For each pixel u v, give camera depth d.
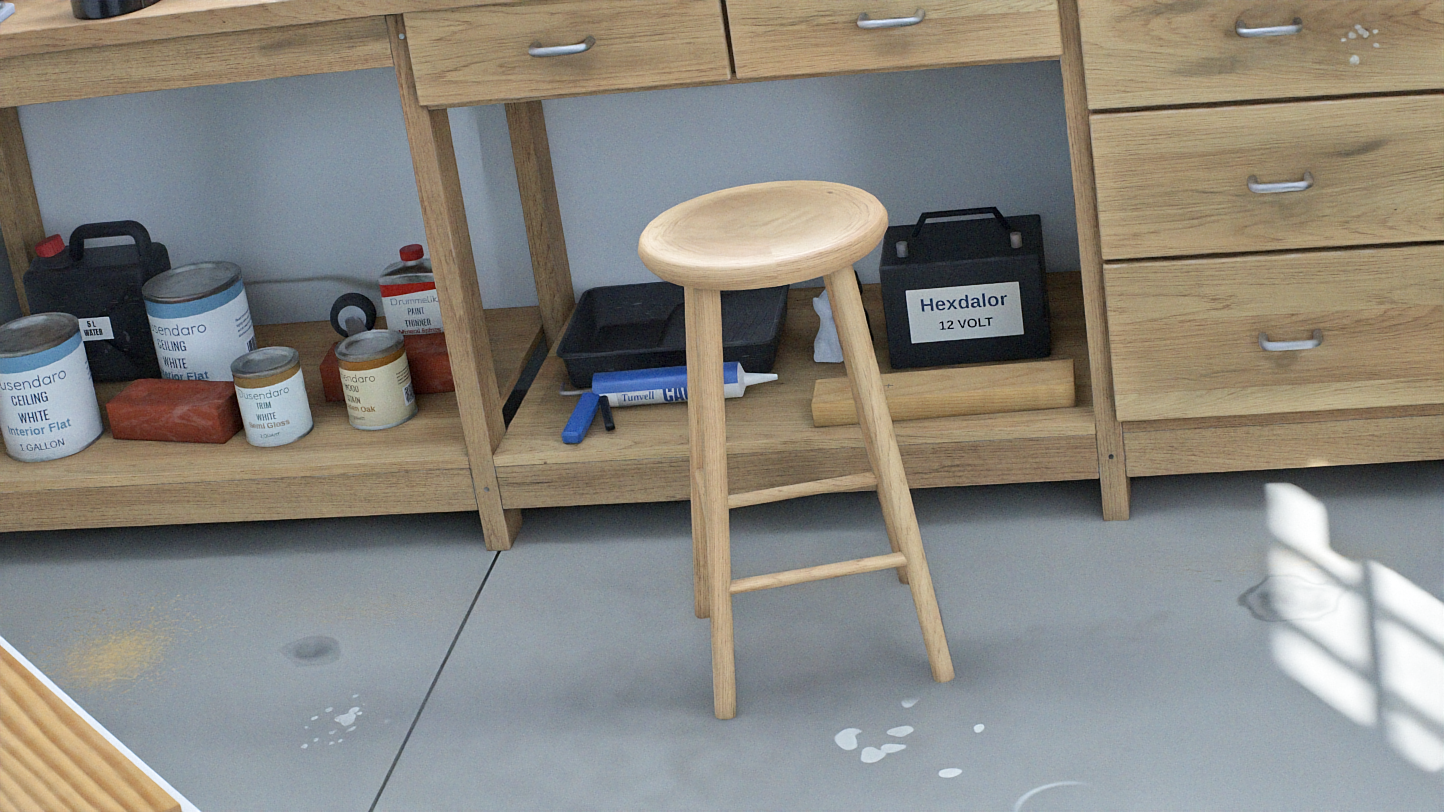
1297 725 3.322
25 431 4.199
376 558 4.107
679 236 3.425
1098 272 3.738
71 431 4.217
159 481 4.117
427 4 3.672
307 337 4.555
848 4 3.607
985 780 3.312
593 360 4.161
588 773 3.452
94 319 4.429
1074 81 3.626
